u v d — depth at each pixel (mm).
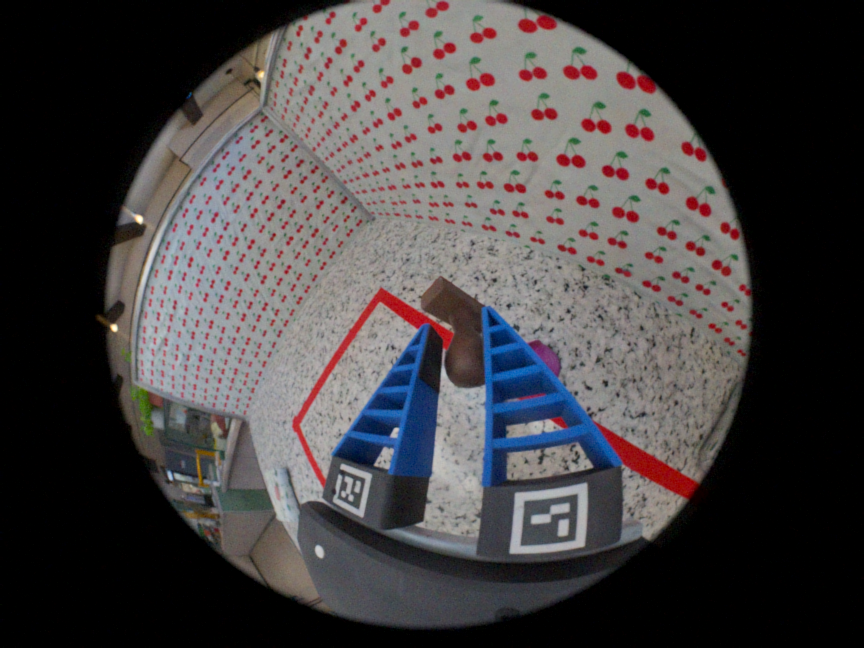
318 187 559
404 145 296
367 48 93
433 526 209
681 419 98
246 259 485
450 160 282
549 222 274
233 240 423
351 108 235
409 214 566
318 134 355
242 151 297
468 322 114
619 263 221
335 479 55
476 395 301
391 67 128
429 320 409
